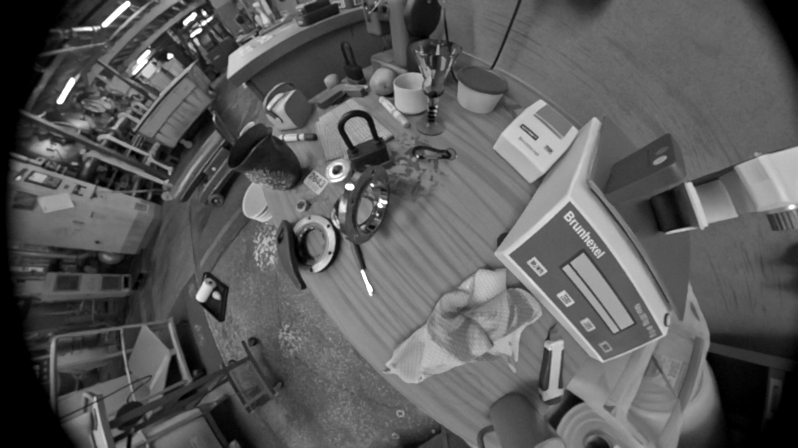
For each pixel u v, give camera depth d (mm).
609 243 117
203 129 1746
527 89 288
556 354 164
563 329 188
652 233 97
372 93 335
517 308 168
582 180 140
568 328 166
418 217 253
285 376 728
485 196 261
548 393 143
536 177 237
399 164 281
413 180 271
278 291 923
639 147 166
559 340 172
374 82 294
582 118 241
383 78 289
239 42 761
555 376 152
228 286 915
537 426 93
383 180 201
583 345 154
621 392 84
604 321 127
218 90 2374
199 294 762
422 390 174
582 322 144
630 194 84
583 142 170
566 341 181
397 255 237
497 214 251
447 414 159
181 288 871
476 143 294
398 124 312
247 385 661
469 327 158
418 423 649
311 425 608
